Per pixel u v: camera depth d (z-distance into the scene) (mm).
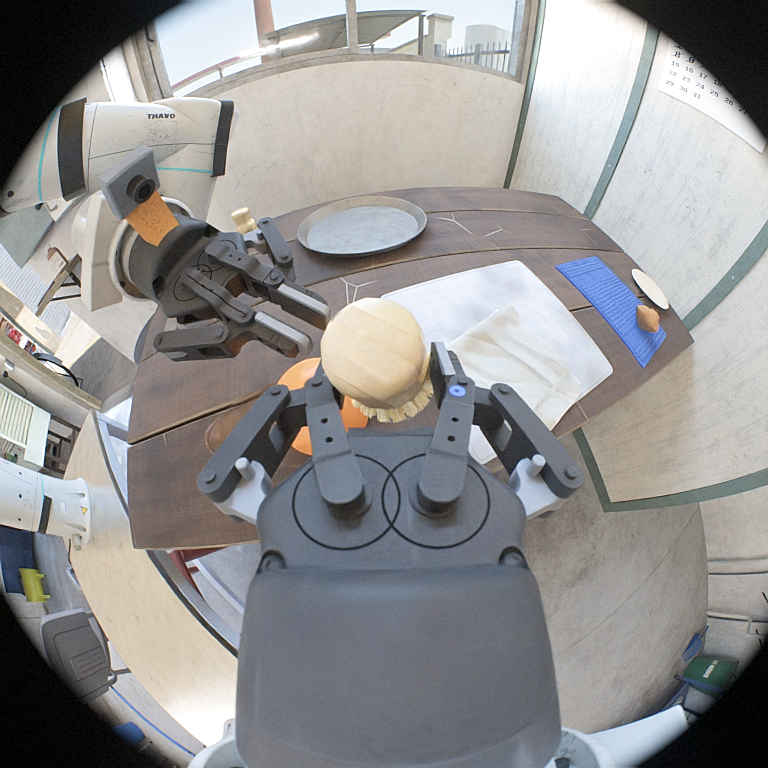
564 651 531
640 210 353
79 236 68
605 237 483
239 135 387
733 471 220
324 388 104
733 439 232
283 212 719
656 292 382
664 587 548
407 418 260
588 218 545
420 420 259
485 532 57
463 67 330
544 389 261
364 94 399
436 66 320
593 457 868
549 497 70
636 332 319
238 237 136
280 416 103
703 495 320
